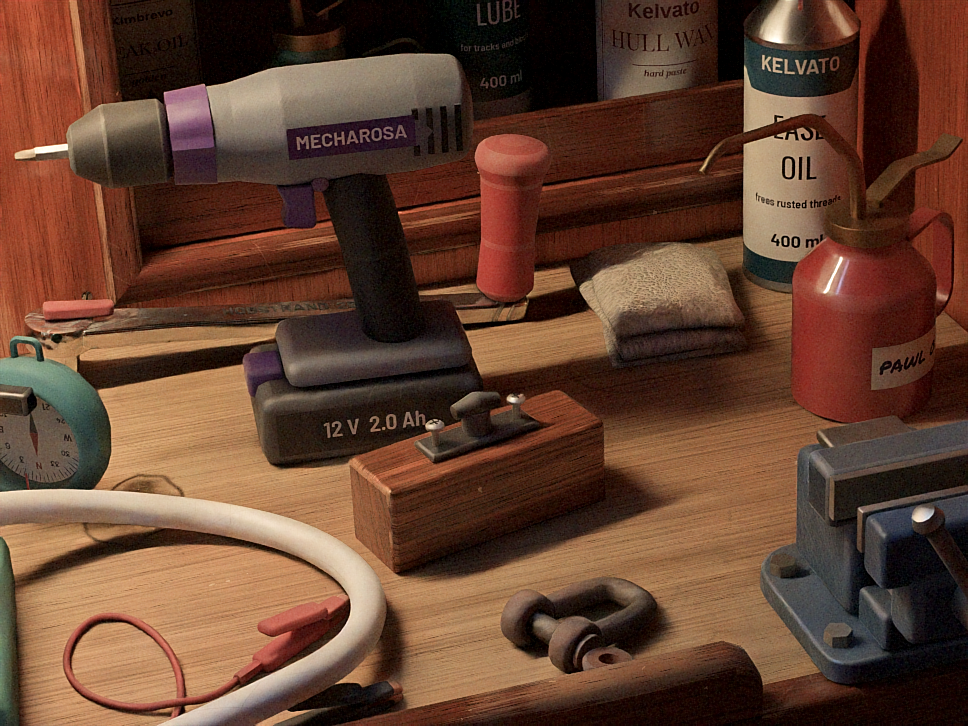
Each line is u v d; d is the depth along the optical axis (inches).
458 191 54.36
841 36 50.70
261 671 41.12
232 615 42.73
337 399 46.89
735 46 60.31
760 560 43.55
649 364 50.64
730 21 60.34
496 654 41.25
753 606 42.21
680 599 42.52
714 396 49.23
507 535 44.73
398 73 44.93
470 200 54.44
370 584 41.83
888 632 39.75
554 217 54.21
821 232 52.63
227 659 41.49
